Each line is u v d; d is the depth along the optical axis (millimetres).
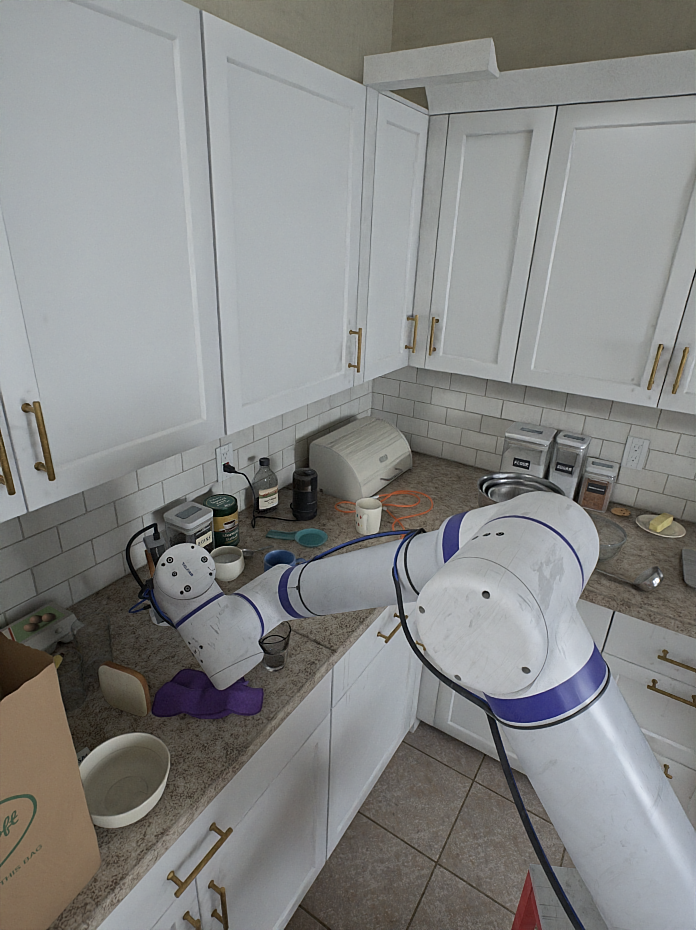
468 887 1600
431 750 2022
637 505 1932
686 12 1455
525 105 1440
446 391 2192
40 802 659
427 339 1830
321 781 1358
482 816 1798
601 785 507
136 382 961
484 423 2148
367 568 822
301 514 1752
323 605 901
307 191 1224
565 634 515
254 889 1198
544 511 617
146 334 954
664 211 1367
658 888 506
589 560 607
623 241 1436
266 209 1128
